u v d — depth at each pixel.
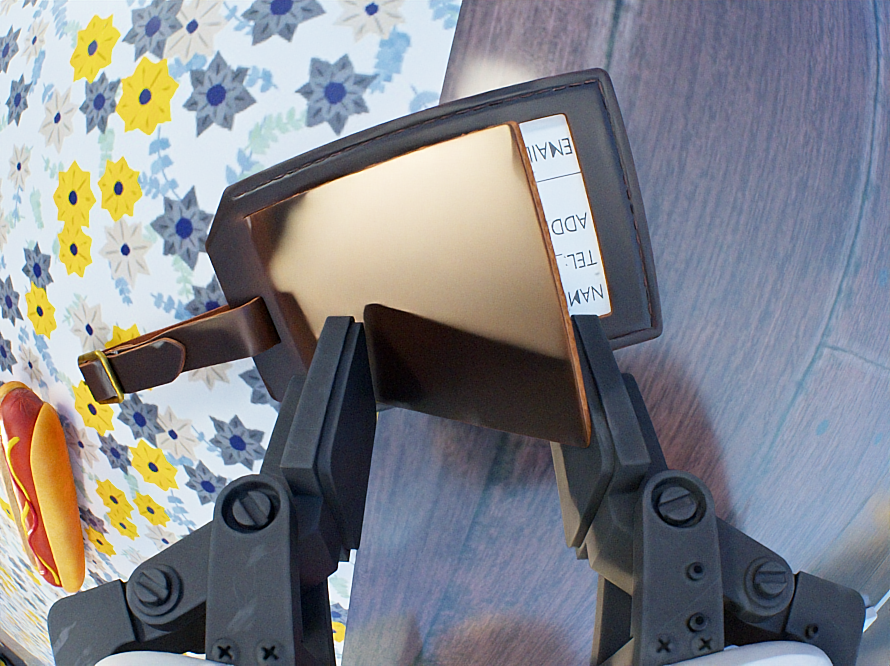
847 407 0.127
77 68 0.099
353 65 0.101
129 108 0.105
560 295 0.065
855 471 0.139
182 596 0.055
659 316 0.116
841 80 0.085
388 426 0.140
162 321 0.131
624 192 0.105
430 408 0.099
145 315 0.131
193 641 0.056
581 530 0.078
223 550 0.056
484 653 0.190
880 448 0.134
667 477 0.064
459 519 0.153
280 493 0.065
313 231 0.097
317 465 0.068
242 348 0.119
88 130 0.108
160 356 0.123
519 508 0.149
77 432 0.156
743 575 0.054
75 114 0.106
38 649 0.377
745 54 0.089
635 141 0.104
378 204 0.080
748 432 0.133
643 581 0.051
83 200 0.117
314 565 0.070
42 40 0.093
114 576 0.200
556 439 0.078
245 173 0.113
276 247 0.111
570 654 0.189
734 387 0.127
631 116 0.101
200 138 0.109
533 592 0.168
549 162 0.106
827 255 0.108
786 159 0.099
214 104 0.105
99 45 0.097
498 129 0.058
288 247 0.107
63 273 0.128
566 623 0.177
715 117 0.098
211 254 0.116
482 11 0.094
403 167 0.072
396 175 0.074
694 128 0.100
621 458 0.065
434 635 0.185
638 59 0.095
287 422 0.083
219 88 0.104
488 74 0.100
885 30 0.070
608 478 0.068
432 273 0.079
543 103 0.098
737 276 0.114
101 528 0.181
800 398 0.127
